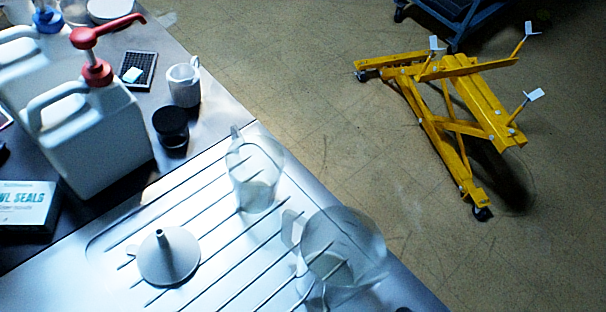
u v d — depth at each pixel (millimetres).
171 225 854
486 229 1962
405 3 2657
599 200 2143
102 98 725
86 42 648
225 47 2395
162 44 1121
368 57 2507
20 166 875
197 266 812
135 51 1077
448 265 1837
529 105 2461
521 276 1853
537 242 1959
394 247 1850
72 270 775
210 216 876
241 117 1022
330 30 2597
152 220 851
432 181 2072
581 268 1914
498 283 1821
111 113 742
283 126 2138
